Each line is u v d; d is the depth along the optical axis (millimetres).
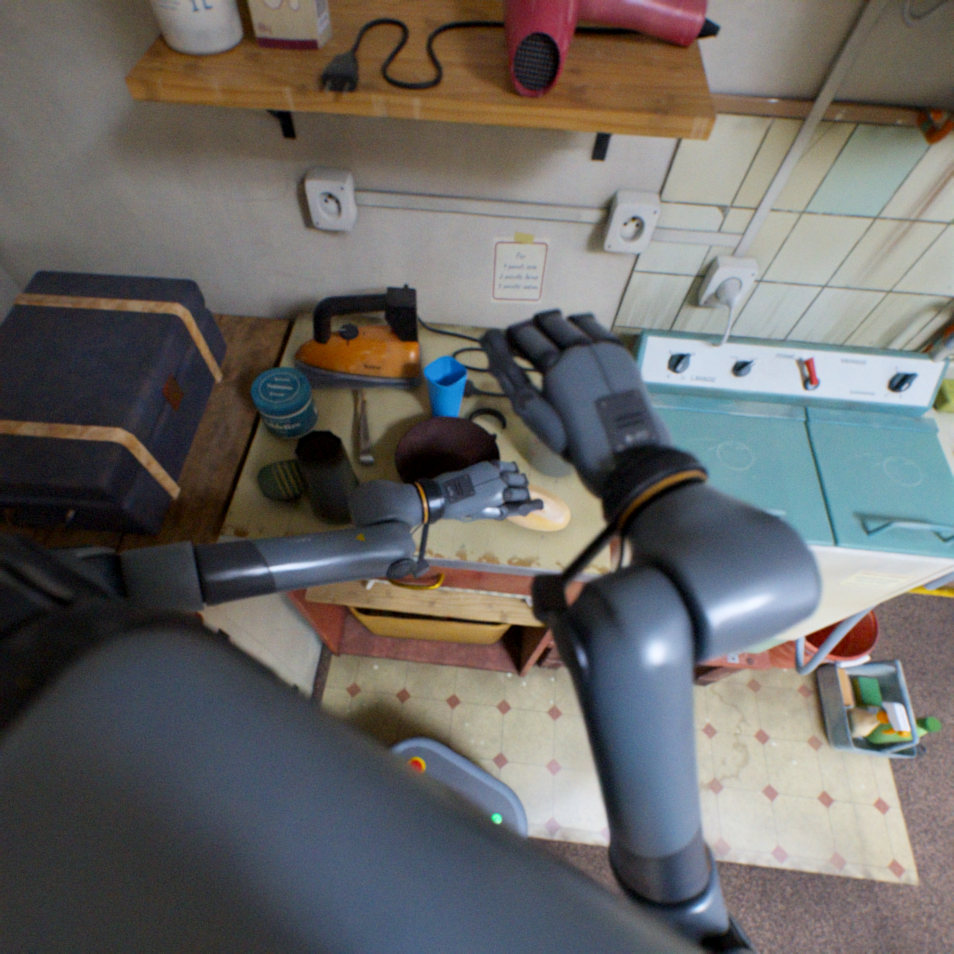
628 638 231
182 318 806
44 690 138
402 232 836
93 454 678
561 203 769
